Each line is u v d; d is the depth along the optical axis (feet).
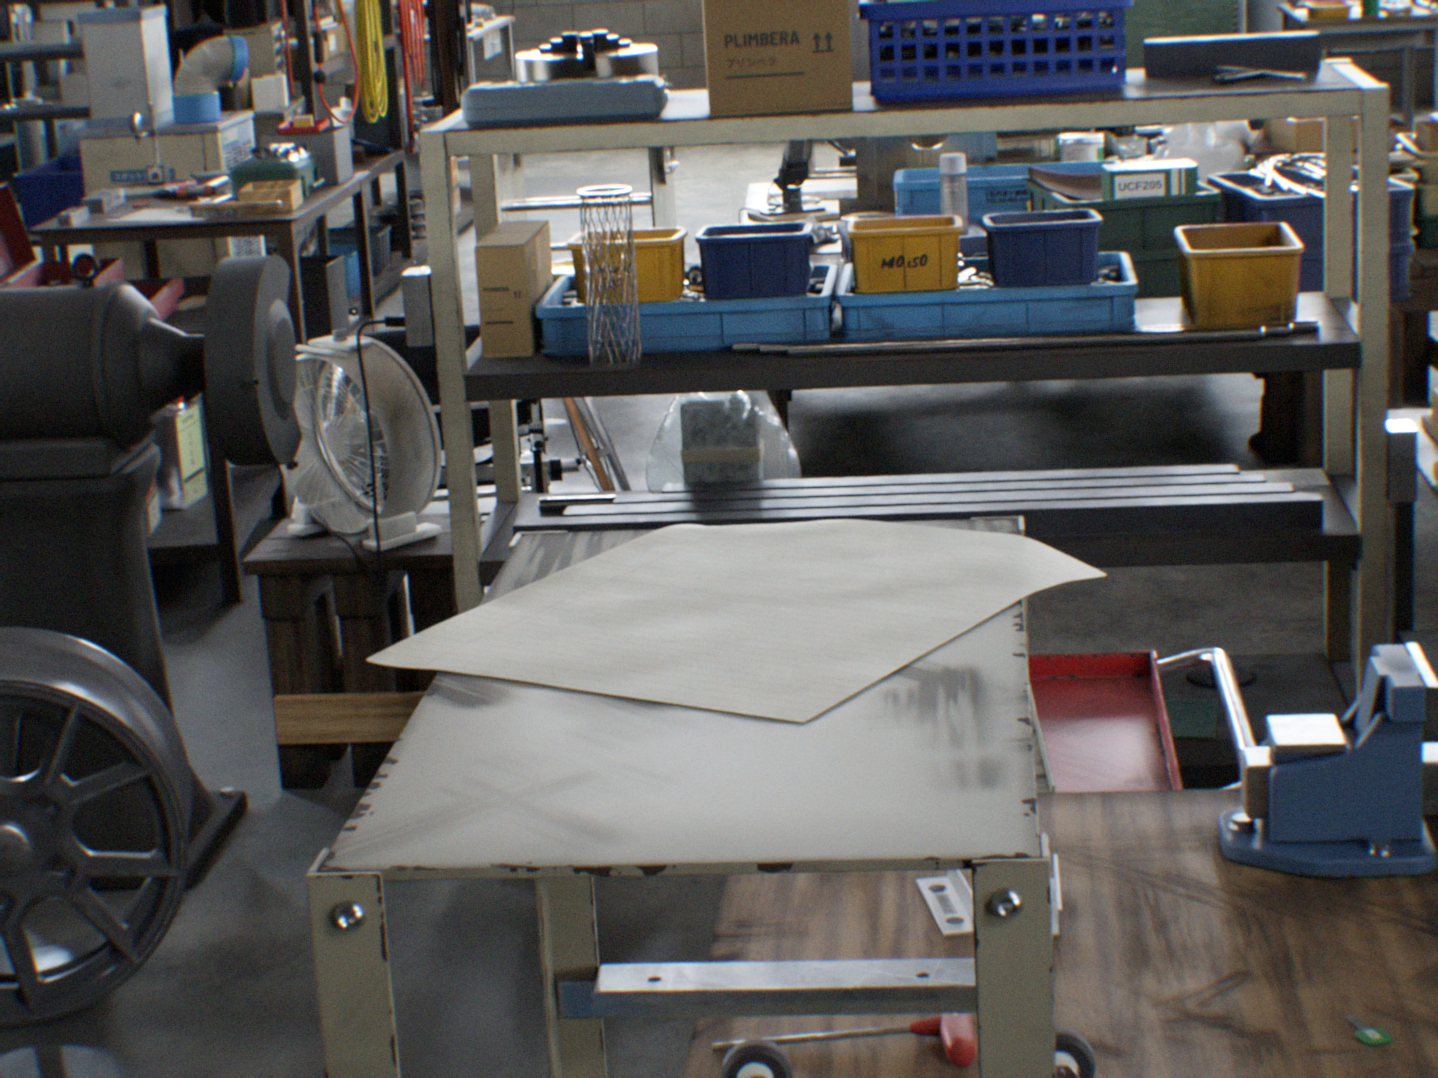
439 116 40.965
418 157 41.515
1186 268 16.522
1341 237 17.084
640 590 4.111
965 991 4.507
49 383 15.752
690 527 4.459
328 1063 3.118
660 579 4.162
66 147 50.517
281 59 32.290
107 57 28.537
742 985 4.554
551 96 15.770
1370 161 15.433
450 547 17.404
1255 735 16.415
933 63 15.970
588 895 4.642
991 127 15.573
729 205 43.460
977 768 3.279
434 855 3.100
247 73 31.336
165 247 28.716
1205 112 15.450
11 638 14.896
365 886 3.060
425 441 17.264
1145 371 15.849
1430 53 51.721
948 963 4.594
